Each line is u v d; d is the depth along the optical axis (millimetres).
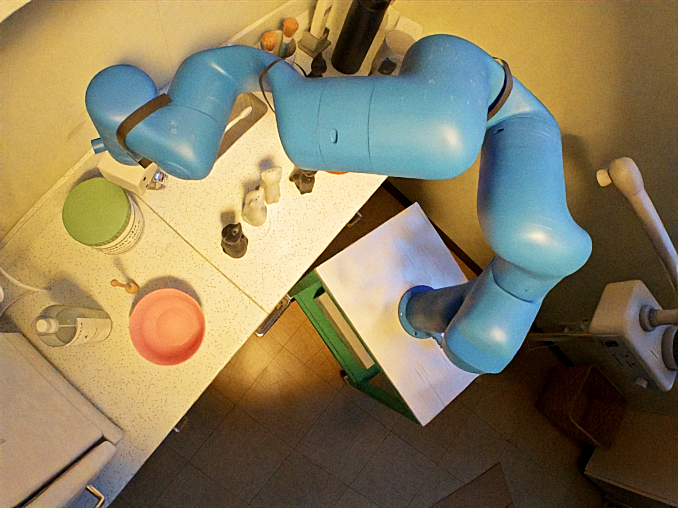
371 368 1276
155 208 627
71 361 541
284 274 672
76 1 330
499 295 422
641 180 531
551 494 1639
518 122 311
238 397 1338
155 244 617
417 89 245
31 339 526
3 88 327
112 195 509
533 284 379
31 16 294
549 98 798
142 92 308
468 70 255
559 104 791
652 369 758
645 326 742
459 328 442
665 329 786
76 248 575
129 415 554
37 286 544
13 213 482
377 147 263
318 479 1359
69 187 554
